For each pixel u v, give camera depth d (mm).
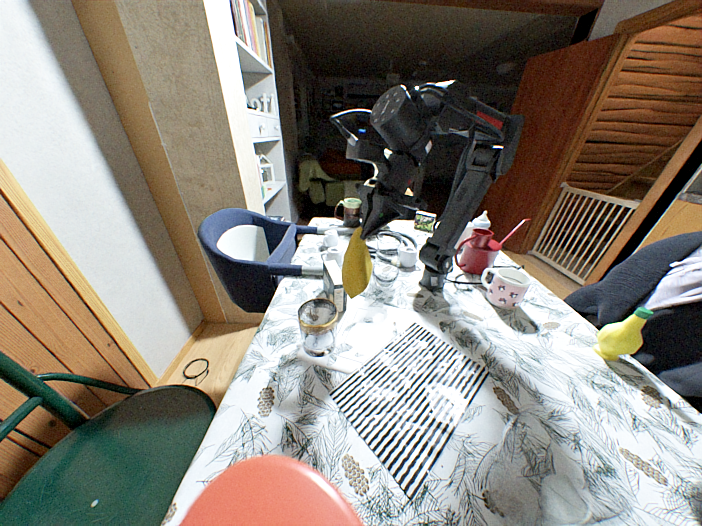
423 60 3818
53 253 665
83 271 763
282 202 1945
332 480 278
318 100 5230
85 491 462
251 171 1133
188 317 1301
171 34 763
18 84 600
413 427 330
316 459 295
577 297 877
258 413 339
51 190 675
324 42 3213
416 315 538
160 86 834
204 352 1285
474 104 382
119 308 890
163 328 1115
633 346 406
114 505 446
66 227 714
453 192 490
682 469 295
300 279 649
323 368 410
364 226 391
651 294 708
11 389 583
